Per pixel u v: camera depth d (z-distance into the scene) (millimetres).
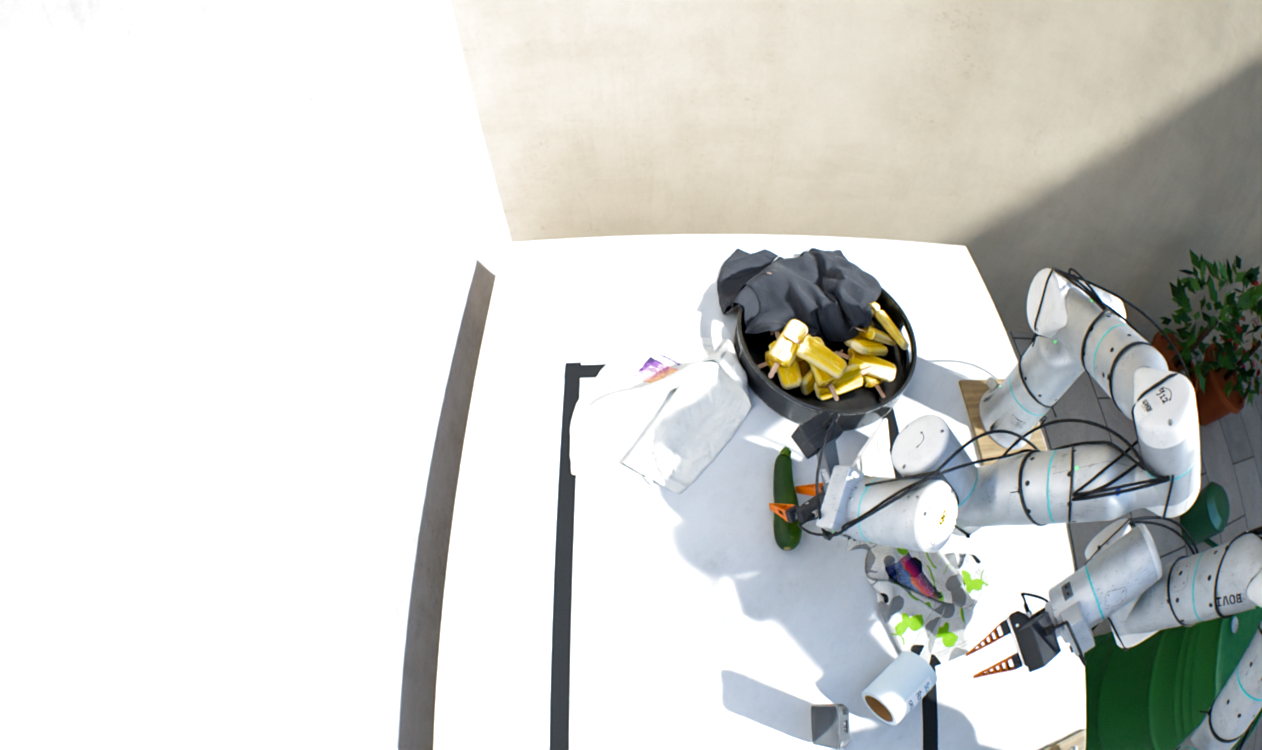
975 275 1237
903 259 1276
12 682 137
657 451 1024
